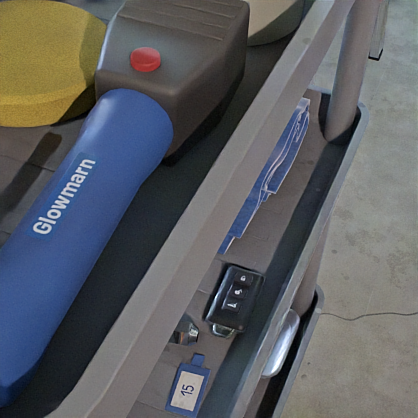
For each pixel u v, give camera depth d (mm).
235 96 443
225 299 750
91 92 416
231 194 373
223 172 337
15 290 289
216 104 403
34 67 417
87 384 259
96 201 326
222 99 407
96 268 347
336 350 1331
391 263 1480
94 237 321
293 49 408
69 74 414
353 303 1406
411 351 1339
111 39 384
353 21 837
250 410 1067
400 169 1674
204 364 715
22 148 399
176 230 311
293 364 1075
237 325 733
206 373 705
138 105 360
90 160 336
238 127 359
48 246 305
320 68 1924
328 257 1481
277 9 464
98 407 257
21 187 380
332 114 924
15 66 416
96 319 327
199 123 396
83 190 326
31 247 303
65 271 305
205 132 407
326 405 1254
